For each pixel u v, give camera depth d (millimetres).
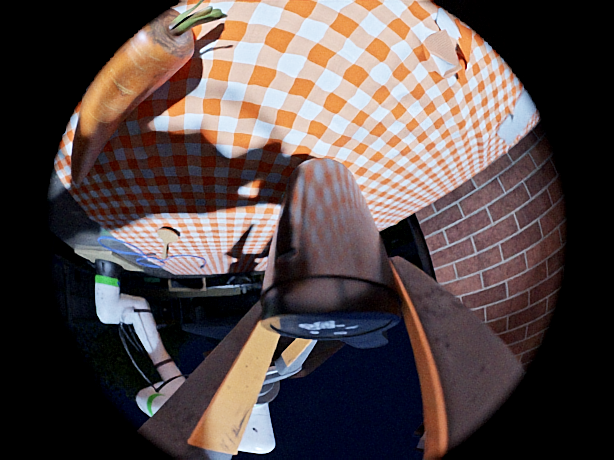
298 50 60
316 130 139
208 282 7203
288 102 105
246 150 146
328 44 56
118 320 223
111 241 193
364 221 59
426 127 134
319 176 82
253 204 248
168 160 117
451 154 180
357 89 94
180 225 245
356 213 61
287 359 154
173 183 150
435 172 235
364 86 90
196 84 62
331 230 52
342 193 70
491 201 290
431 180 264
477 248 354
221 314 6833
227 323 4520
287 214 70
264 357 52
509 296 185
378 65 69
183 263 491
